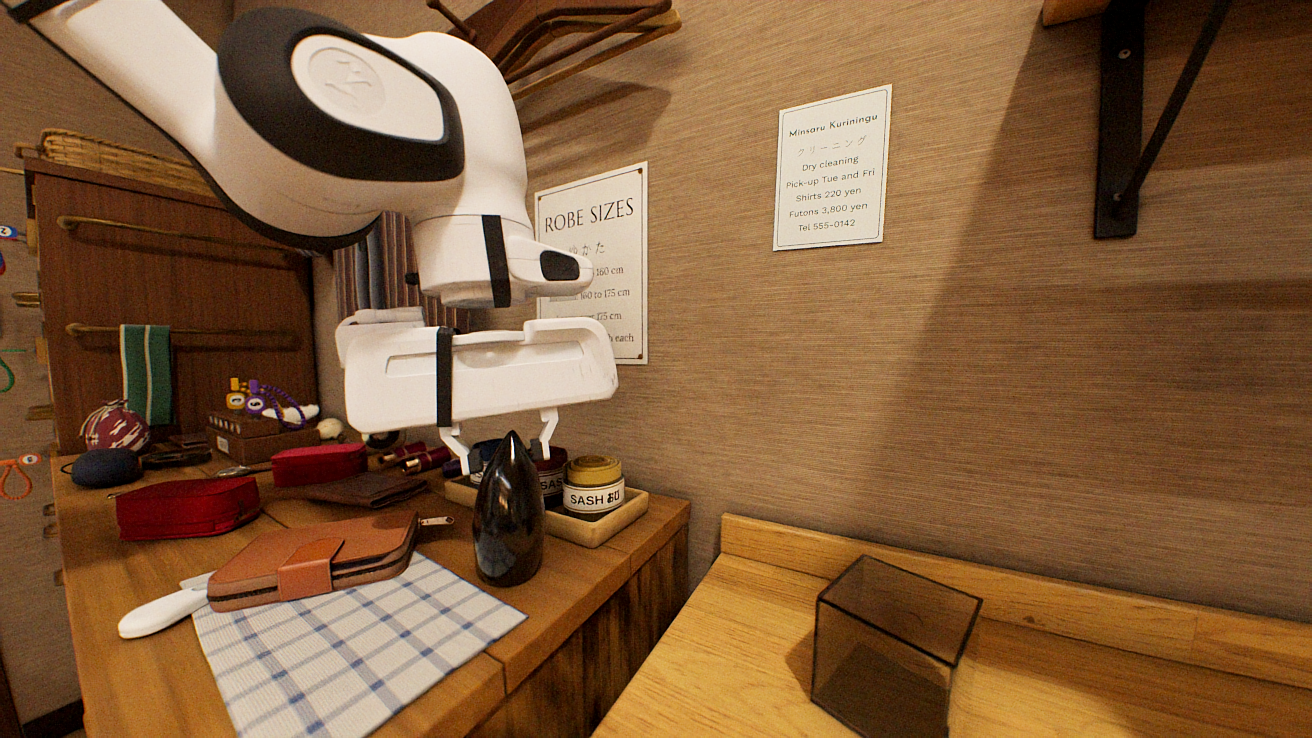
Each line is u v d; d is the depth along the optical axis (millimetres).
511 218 268
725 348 431
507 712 220
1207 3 238
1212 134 245
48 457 746
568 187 518
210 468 558
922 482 350
